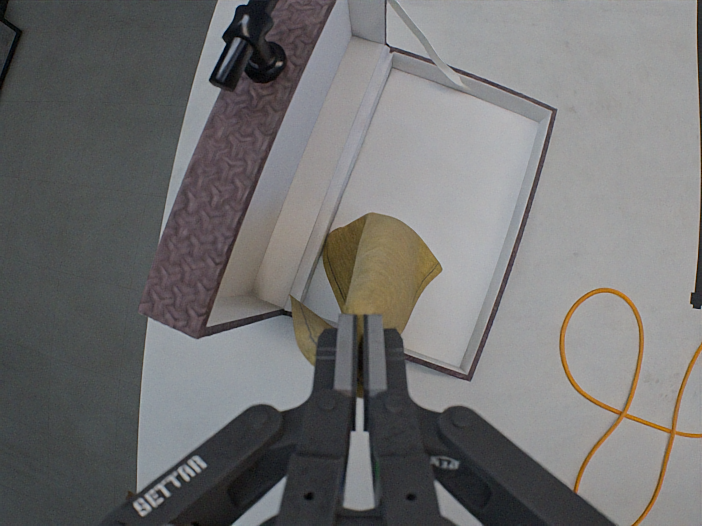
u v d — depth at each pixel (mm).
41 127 1271
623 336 396
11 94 1284
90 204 1249
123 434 1221
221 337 414
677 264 395
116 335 1231
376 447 100
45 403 1237
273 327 412
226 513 99
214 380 413
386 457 97
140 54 1260
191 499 86
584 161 403
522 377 399
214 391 412
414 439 102
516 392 399
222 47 424
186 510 85
